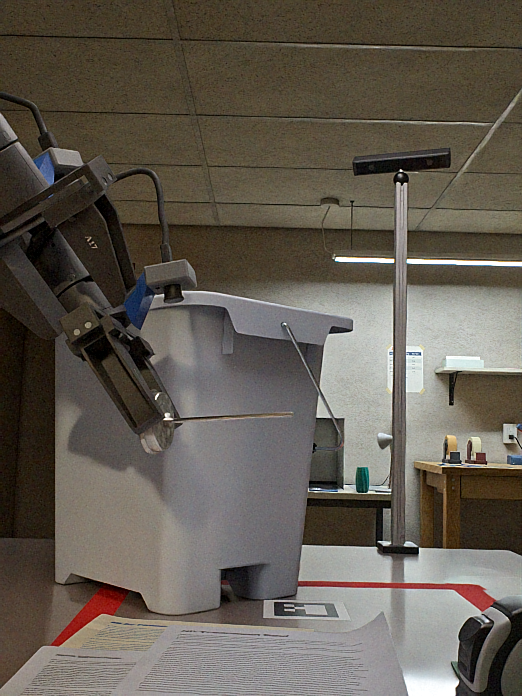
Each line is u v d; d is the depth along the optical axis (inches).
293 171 150.32
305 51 102.89
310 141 134.61
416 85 111.98
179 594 32.48
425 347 188.65
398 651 27.99
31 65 109.04
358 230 191.68
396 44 100.39
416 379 187.84
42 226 25.89
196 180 157.35
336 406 187.25
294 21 95.45
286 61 105.81
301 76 110.14
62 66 109.09
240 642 28.43
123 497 34.87
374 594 37.86
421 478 181.80
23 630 29.45
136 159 146.02
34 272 23.56
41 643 27.76
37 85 115.40
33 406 231.50
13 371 224.40
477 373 185.64
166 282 25.06
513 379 187.79
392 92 114.48
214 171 151.58
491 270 190.55
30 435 230.62
